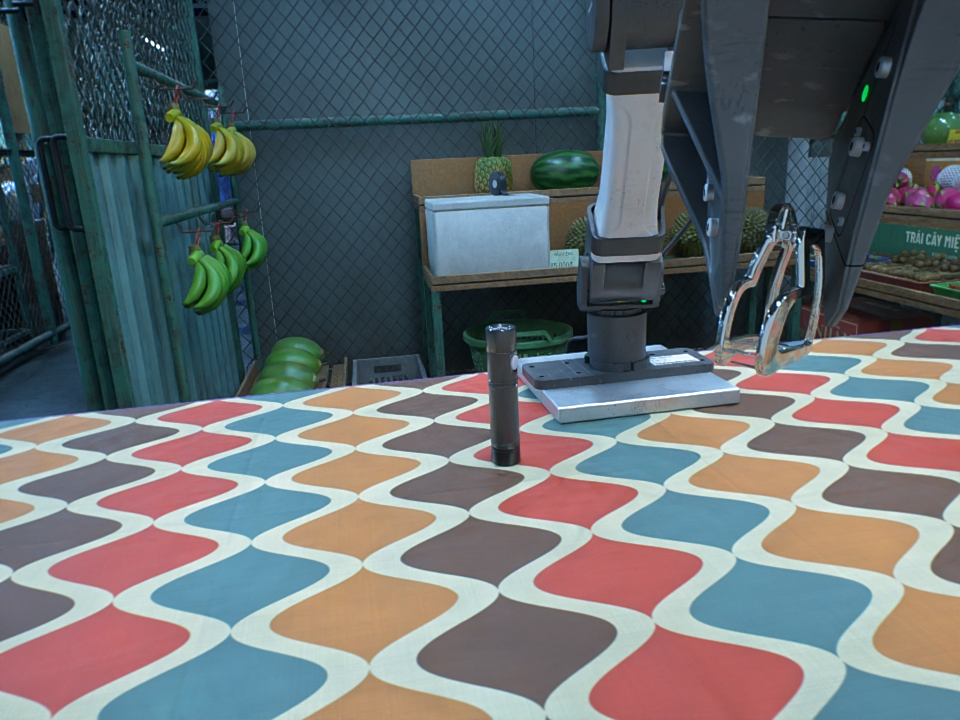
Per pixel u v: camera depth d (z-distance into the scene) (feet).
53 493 1.967
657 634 1.267
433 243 7.993
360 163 9.871
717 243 0.770
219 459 2.141
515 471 1.955
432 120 9.619
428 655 1.243
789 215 0.723
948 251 8.373
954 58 0.650
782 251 0.781
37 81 4.892
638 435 2.160
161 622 1.374
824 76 0.796
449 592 1.421
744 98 0.694
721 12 0.667
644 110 1.920
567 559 1.516
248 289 9.332
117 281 5.304
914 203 8.867
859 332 8.919
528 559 1.523
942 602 1.316
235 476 2.015
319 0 9.290
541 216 8.048
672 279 10.667
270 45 9.332
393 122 9.551
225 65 9.309
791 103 0.836
